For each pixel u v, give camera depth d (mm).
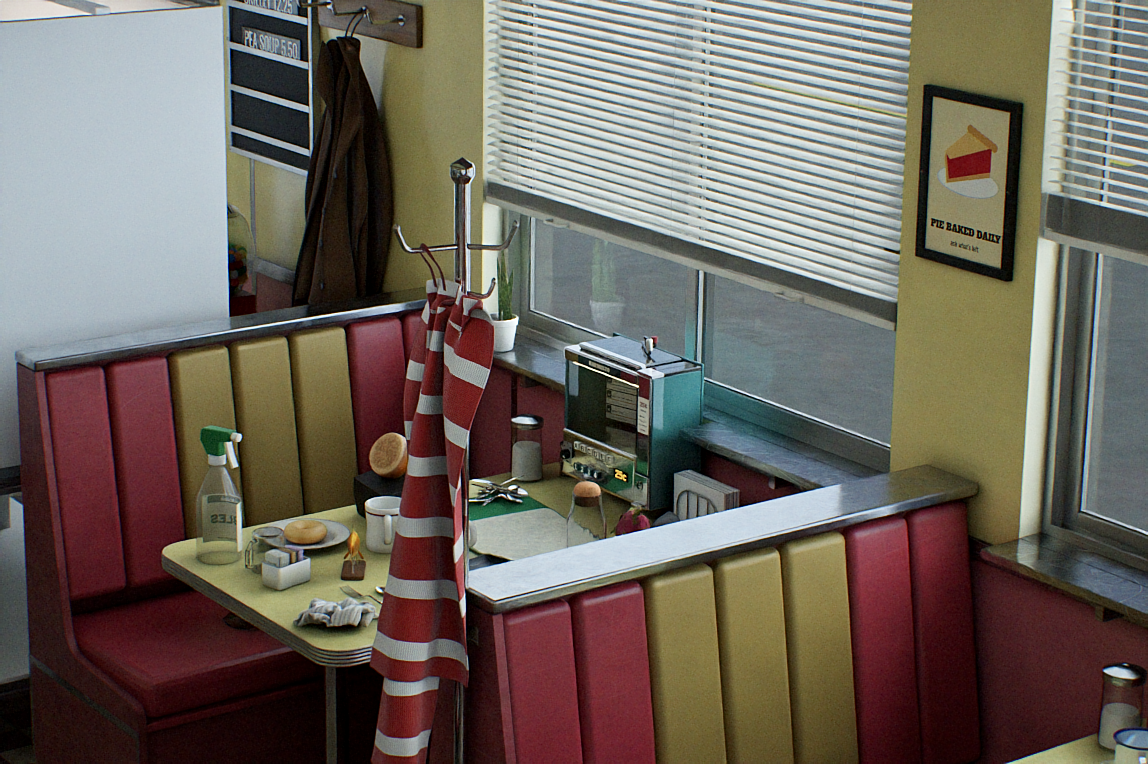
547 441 5967
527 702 4278
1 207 5685
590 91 5659
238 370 5841
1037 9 4537
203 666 5467
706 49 5297
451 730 4364
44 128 5701
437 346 4095
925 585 4795
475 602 4238
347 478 6028
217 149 5962
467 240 4075
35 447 5590
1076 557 4671
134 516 5712
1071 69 4571
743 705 4555
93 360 5604
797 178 5130
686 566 4432
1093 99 4586
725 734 4555
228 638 5616
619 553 4422
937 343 4868
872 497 4731
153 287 5948
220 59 5914
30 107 5671
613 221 5644
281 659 5558
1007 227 4653
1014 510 4768
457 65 6036
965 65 4700
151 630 5654
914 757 4810
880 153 4929
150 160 5869
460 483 4147
